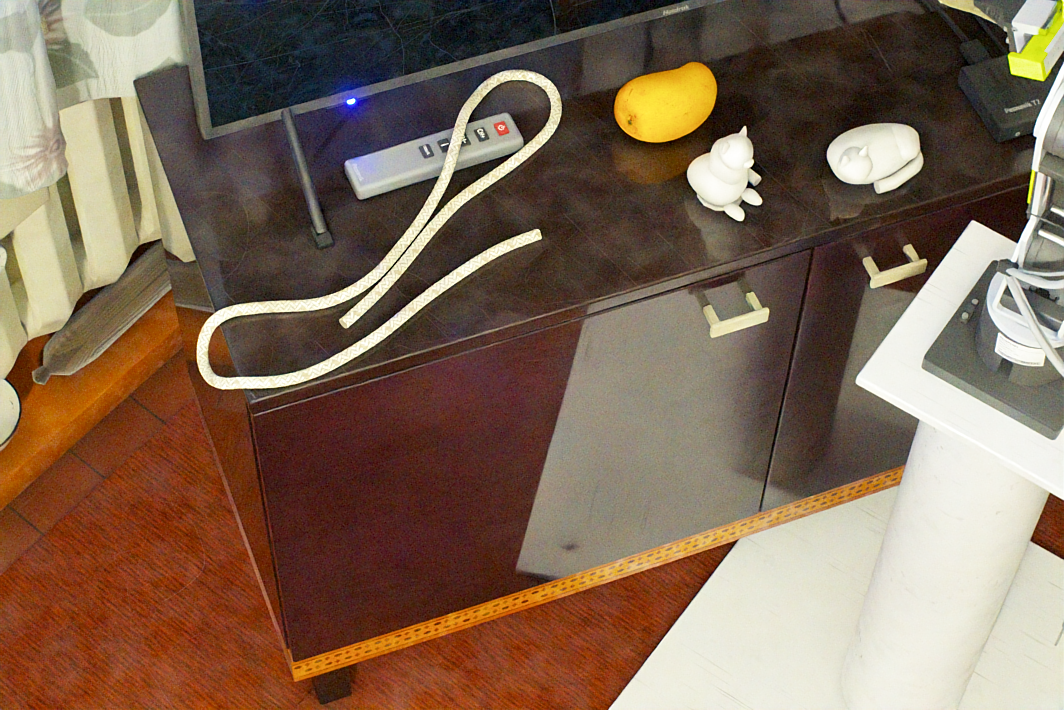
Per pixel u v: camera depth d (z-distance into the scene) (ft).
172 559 8.746
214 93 6.570
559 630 8.552
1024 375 6.326
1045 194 5.961
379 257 6.720
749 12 7.343
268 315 6.589
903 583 7.368
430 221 6.804
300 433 6.619
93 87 7.240
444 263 6.705
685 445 7.530
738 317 6.813
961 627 7.444
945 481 6.781
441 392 6.716
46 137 6.889
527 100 7.104
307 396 6.476
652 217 6.811
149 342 9.210
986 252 6.723
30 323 8.651
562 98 7.109
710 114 7.067
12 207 7.716
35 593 8.648
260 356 6.499
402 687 8.404
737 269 6.765
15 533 8.835
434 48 6.764
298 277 6.675
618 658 8.476
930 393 6.407
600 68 7.188
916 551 7.174
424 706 8.354
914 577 7.283
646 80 6.893
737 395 7.384
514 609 8.086
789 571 8.659
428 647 8.509
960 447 6.605
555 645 8.512
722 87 7.138
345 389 6.520
